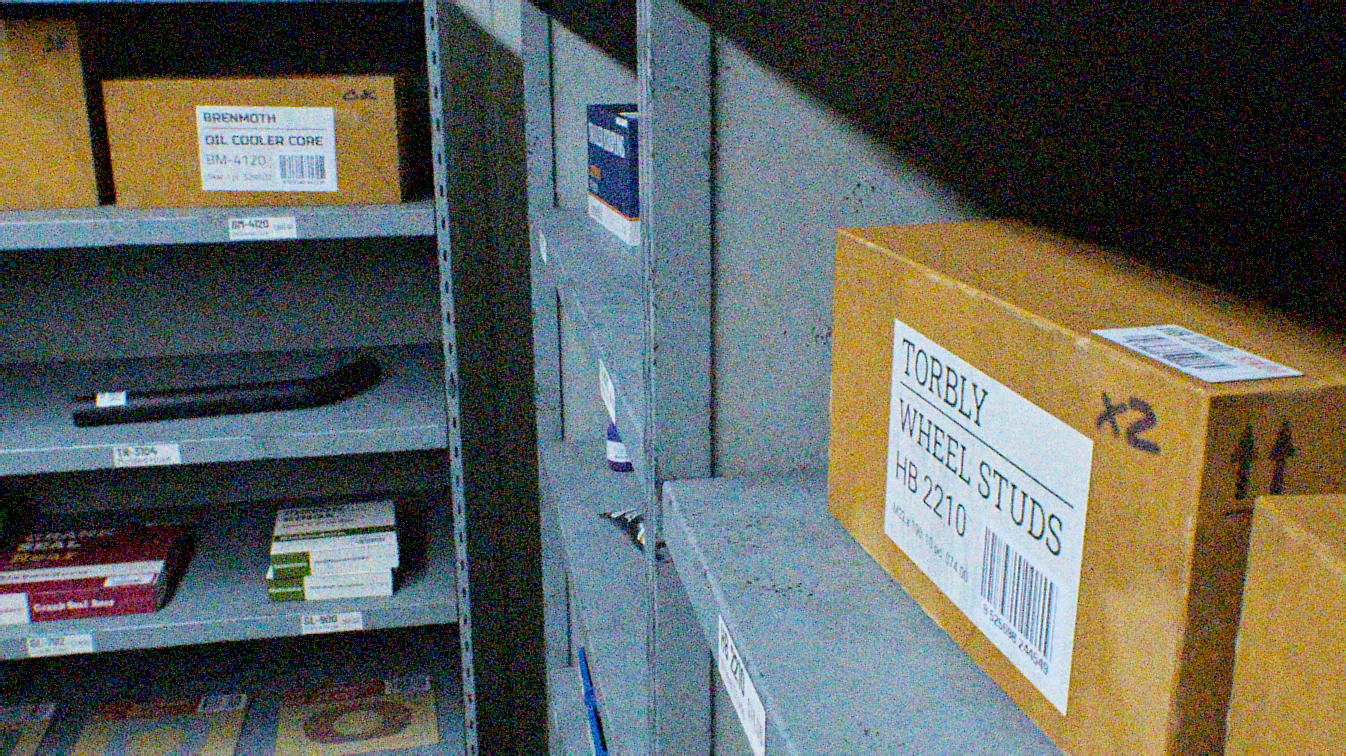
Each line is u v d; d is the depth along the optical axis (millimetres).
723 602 513
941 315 468
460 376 2125
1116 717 375
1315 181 673
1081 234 544
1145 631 357
